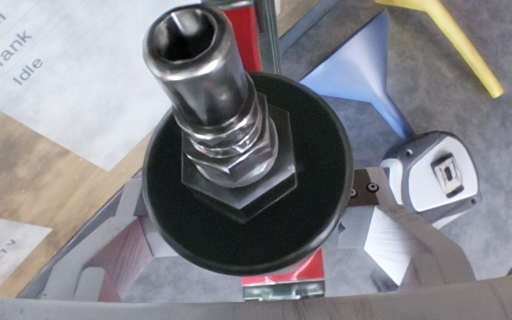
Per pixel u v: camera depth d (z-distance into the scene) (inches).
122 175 13.11
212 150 2.18
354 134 14.74
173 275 13.89
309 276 7.42
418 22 15.85
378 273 13.31
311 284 7.40
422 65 15.29
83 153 10.38
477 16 15.74
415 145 12.24
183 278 13.83
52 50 7.06
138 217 3.77
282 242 2.85
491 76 14.16
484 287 2.54
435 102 14.82
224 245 2.90
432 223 12.13
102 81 8.92
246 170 2.46
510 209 13.43
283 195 2.97
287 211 2.92
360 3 16.31
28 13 6.01
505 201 13.53
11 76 6.67
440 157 12.26
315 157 3.04
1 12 5.55
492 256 13.04
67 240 13.22
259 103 2.35
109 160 11.73
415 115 14.74
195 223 2.98
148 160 3.21
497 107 14.54
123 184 13.64
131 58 9.15
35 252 11.96
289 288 7.13
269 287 7.20
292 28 14.89
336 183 2.95
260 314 2.51
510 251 13.01
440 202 12.18
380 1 15.07
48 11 6.32
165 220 3.02
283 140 2.71
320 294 7.58
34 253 11.95
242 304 2.61
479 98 14.71
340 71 12.00
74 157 10.20
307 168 3.02
